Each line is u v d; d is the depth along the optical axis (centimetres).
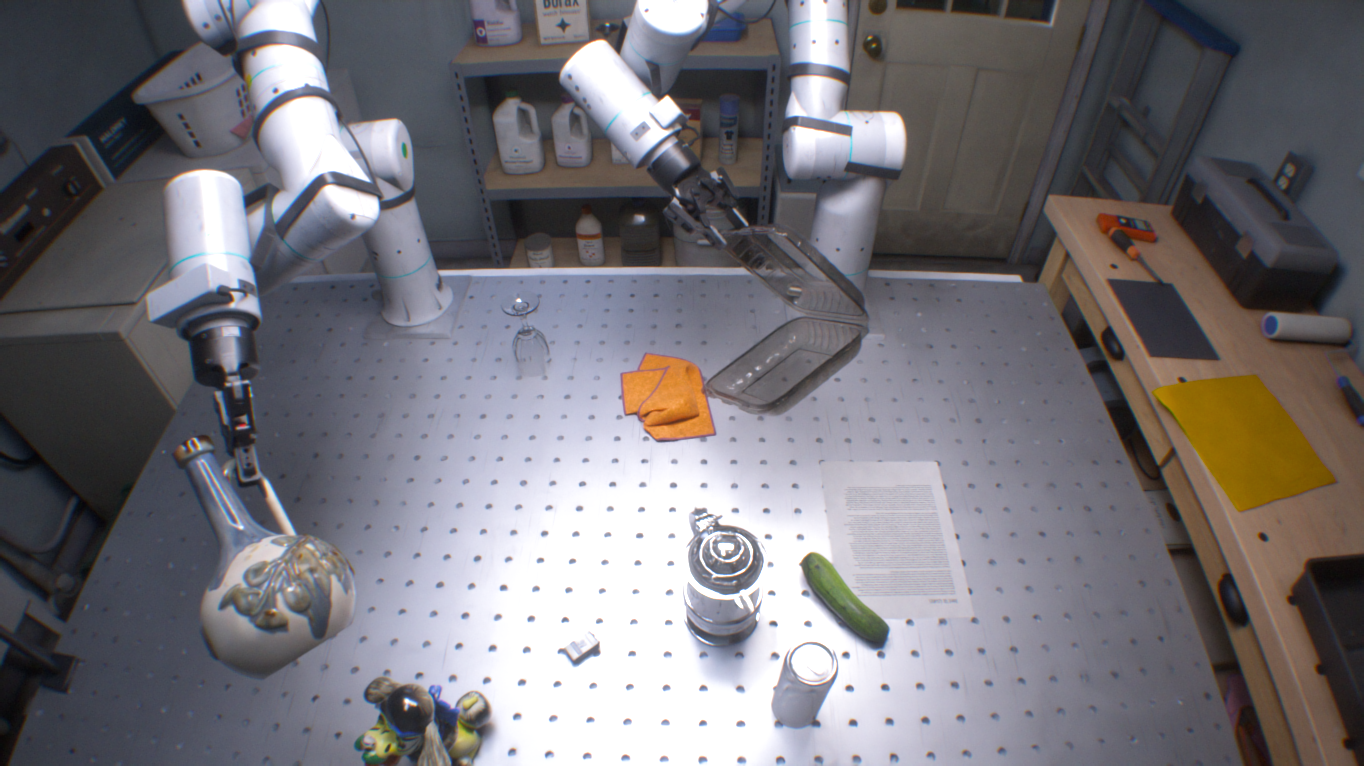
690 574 89.2
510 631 100.5
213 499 63.1
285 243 77.3
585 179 231.9
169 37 215.1
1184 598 100.0
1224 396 118.3
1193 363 124.4
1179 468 122.0
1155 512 166.1
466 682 95.2
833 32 108.7
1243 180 140.1
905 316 144.9
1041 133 242.3
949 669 95.1
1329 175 128.9
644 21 90.1
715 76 234.0
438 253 293.9
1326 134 128.0
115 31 196.2
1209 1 162.4
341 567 64.9
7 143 155.9
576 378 134.3
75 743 85.3
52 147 164.6
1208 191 143.7
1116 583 102.7
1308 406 116.4
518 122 221.9
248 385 67.3
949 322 143.6
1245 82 153.7
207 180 71.4
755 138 250.1
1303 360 125.0
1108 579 103.2
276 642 57.9
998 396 129.6
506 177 234.6
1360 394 118.3
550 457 121.8
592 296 150.5
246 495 116.8
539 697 93.9
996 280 153.6
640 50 96.6
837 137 112.0
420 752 79.6
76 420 156.6
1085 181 234.0
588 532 111.7
